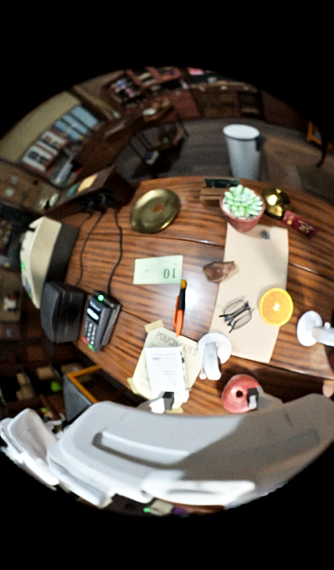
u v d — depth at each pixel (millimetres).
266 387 224
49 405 764
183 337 322
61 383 1243
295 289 226
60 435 282
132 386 365
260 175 1032
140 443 58
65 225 497
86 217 568
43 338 1191
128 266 413
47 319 393
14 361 1164
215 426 67
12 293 1676
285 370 213
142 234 406
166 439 61
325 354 167
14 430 60
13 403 538
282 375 213
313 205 197
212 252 315
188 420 78
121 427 72
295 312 222
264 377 232
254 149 666
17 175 994
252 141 587
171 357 320
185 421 77
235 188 215
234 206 219
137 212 421
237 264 288
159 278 363
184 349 318
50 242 467
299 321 212
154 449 54
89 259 503
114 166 335
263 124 901
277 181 941
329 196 617
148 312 368
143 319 378
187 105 1125
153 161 1324
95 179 368
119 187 397
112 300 394
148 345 358
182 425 74
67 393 506
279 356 225
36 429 94
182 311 322
